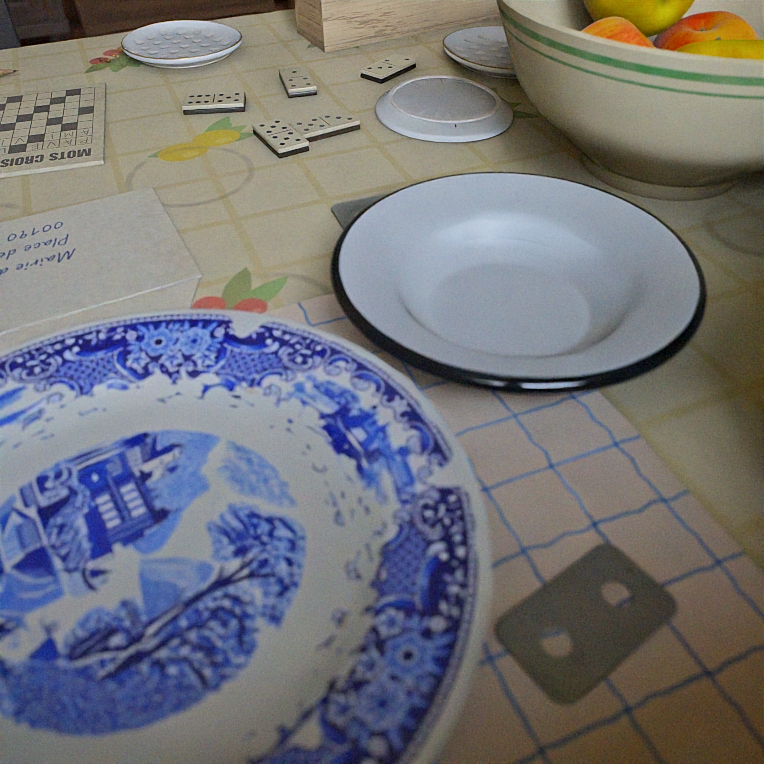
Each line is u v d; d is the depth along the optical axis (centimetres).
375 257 35.3
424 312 35.9
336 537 25.7
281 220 43.4
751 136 35.7
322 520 26.3
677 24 45.5
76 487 27.5
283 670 22.2
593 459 29.3
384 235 36.7
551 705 22.0
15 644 22.9
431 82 56.3
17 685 21.9
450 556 23.6
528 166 48.1
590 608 24.2
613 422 30.7
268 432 29.4
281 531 25.9
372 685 20.7
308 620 23.4
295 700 21.2
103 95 57.2
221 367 31.1
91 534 25.9
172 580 24.5
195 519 26.3
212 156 49.7
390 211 37.8
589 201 38.5
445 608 22.2
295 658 22.4
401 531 24.7
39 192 46.3
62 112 54.9
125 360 31.3
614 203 37.9
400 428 27.9
